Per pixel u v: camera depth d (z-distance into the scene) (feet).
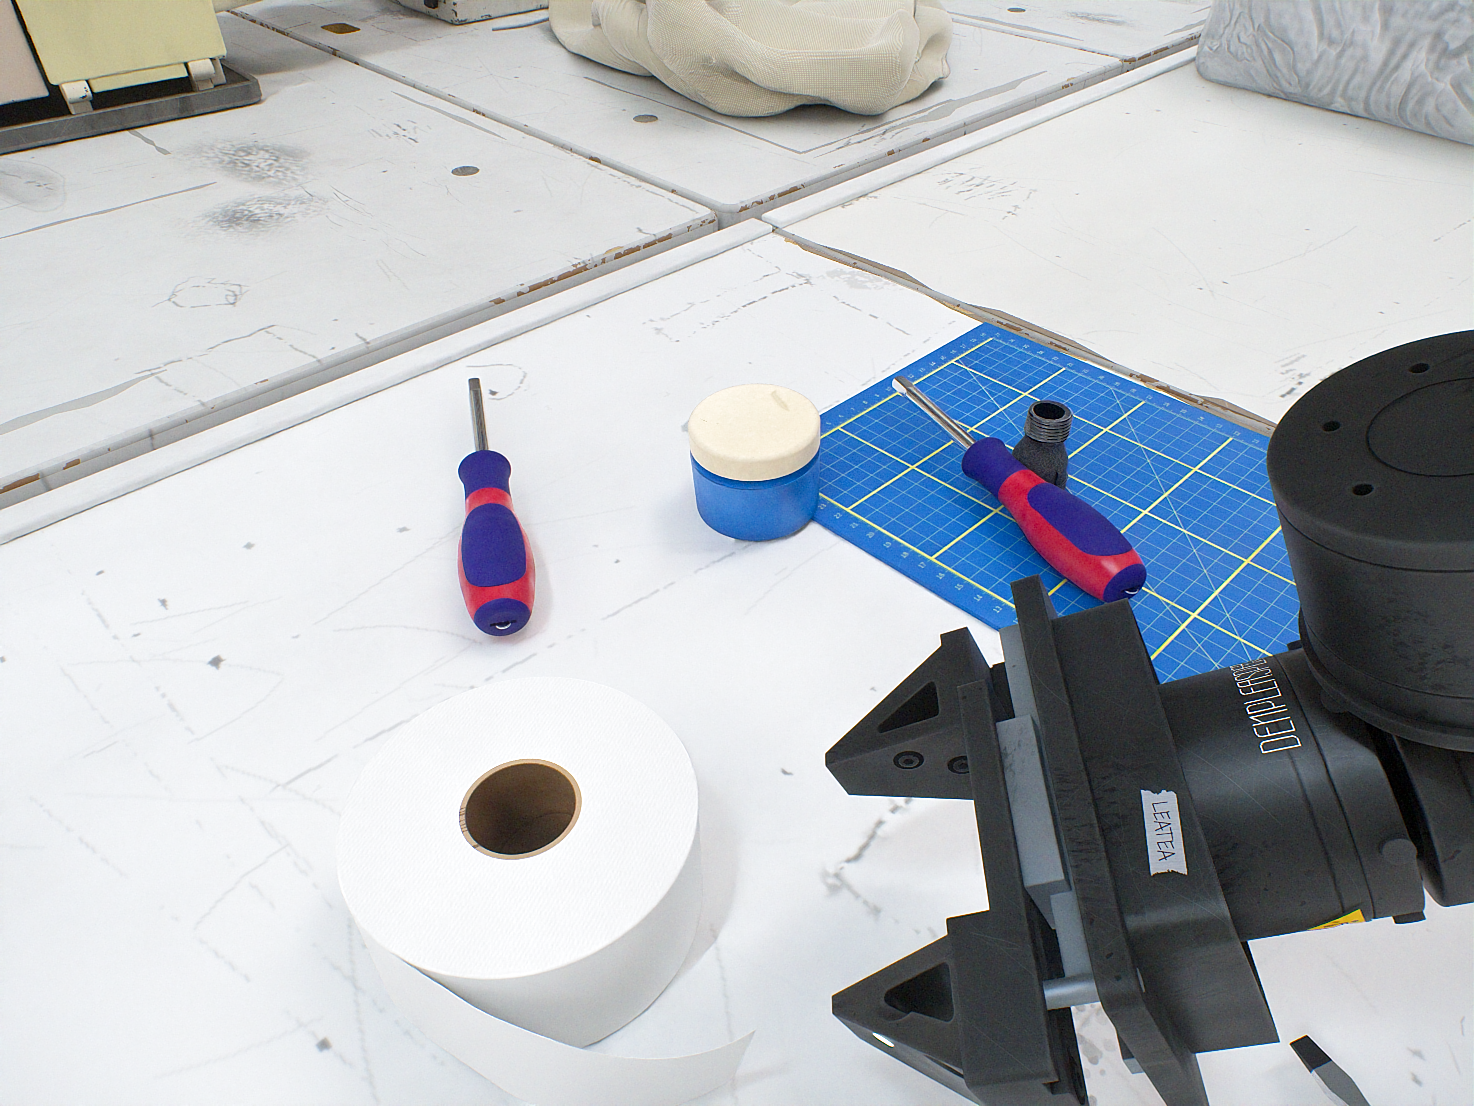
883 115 2.979
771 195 2.524
